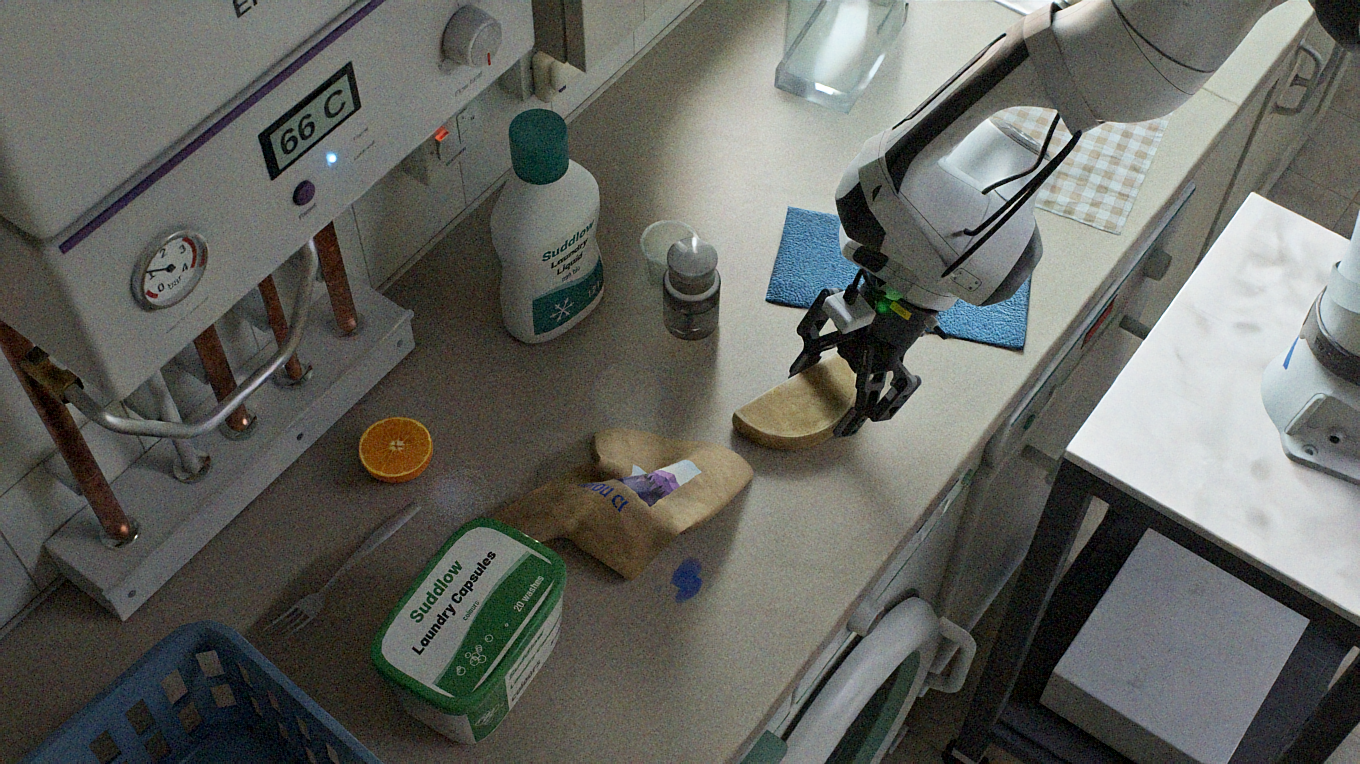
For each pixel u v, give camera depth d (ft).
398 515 5.177
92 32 2.676
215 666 4.893
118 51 2.745
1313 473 5.480
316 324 5.343
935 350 5.603
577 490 5.045
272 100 3.161
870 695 5.788
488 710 4.629
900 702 6.733
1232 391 5.661
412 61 3.473
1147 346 5.762
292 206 3.389
